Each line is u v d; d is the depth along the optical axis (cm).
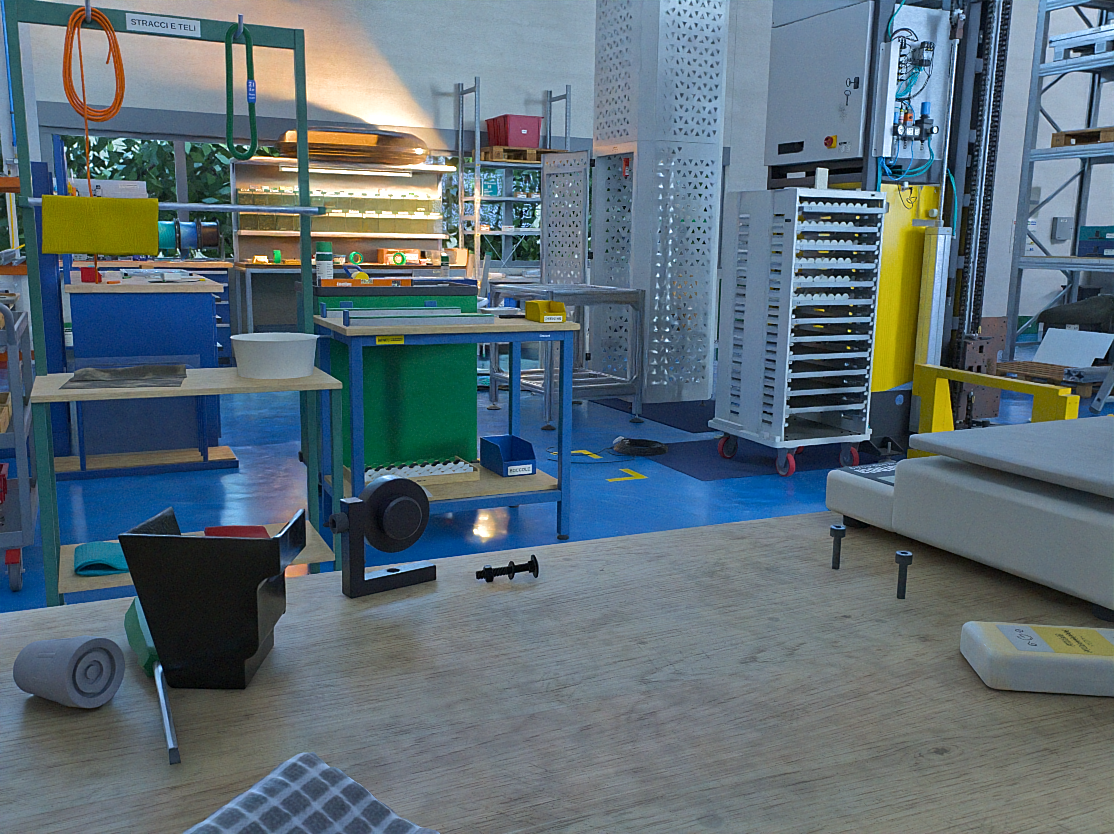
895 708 63.3
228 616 63.2
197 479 490.3
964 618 78.7
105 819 50.1
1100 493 77.7
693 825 50.3
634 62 675.9
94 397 272.2
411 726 59.8
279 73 940.5
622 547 94.9
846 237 533.2
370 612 77.5
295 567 364.3
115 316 523.1
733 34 1135.0
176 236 898.8
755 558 92.3
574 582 85.0
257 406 697.0
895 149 527.9
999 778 55.3
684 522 430.7
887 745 58.6
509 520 428.9
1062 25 1339.5
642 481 501.9
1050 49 1338.0
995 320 572.4
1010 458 84.8
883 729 60.5
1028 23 1314.3
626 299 643.2
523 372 708.4
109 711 61.2
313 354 313.1
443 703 62.7
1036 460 83.9
